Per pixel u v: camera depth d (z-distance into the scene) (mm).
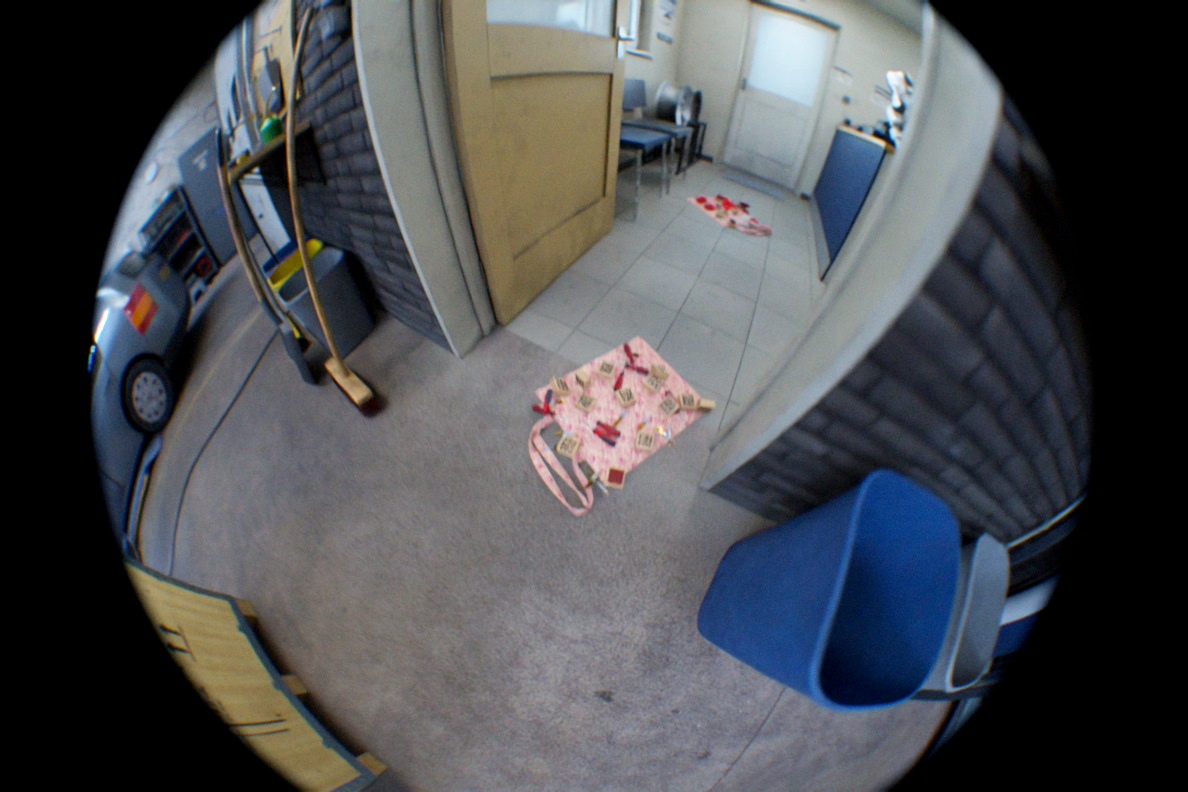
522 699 474
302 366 847
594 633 597
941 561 242
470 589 640
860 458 408
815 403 395
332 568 596
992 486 202
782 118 1949
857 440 385
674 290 1294
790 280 1430
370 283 1031
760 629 337
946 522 262
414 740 321
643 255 1441
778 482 594
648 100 1904
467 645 550
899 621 256
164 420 599
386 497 754
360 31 171
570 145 917
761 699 444
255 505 631
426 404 939
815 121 1758
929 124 101
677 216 1729
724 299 1283
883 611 316
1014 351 113
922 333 217
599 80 801
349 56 222
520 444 881
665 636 590
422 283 764
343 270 857
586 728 430
